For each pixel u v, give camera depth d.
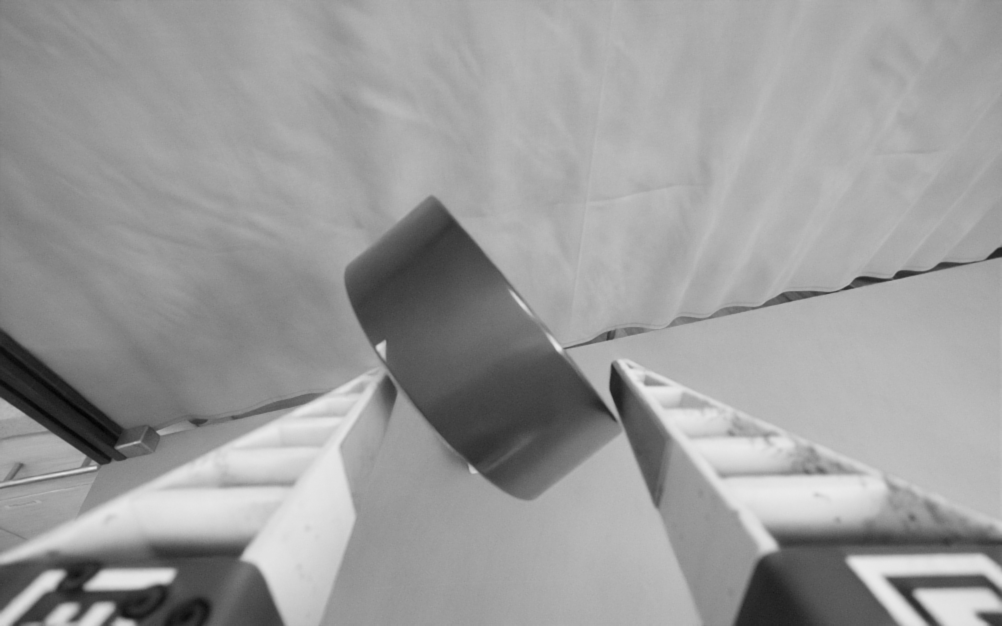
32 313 0.382
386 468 0.479
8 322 0.379
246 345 0.478
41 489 0.712
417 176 0.398
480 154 0.393
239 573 0.054
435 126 0.374
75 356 0.423
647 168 0.455
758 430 0.085
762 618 0.055
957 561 0.052
